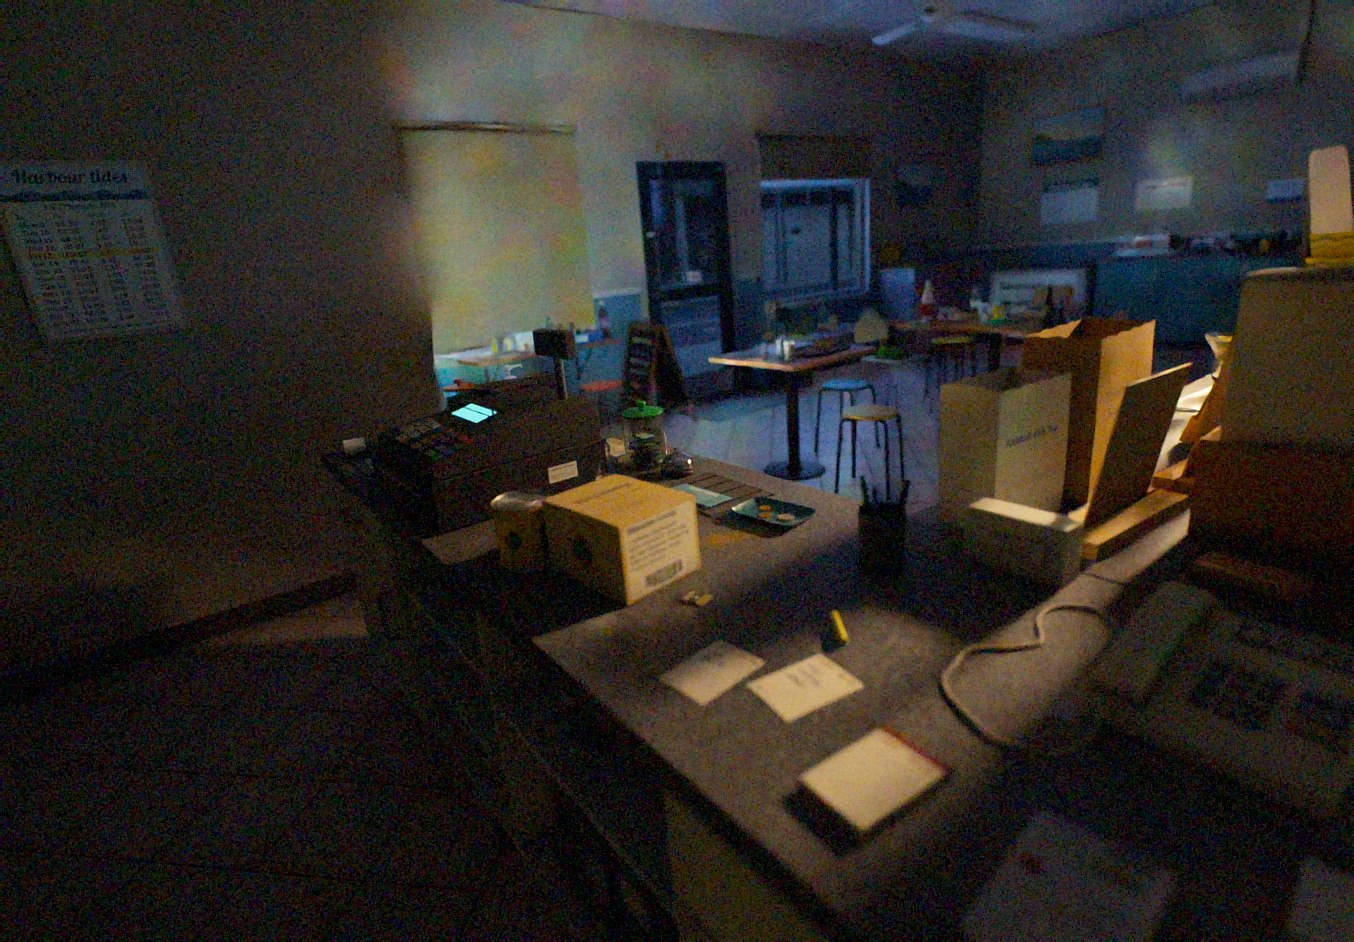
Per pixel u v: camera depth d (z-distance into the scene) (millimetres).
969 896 545
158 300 2570
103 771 2125
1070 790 637
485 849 1717
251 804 1935
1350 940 481
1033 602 954
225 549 2860
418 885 1634
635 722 783
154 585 2737
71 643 2615
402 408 3180
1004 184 8289
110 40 2376
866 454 4507
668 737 754
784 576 1091
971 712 750
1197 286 6575
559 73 5127
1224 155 6596
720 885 717
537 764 1413
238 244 2697
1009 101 8026
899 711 762
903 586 1028
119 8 2375
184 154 2549
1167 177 6993
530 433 1465
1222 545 1065
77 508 2553
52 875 1755
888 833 609
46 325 2400
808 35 6248
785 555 1163
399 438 1555
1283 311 976
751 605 1013
